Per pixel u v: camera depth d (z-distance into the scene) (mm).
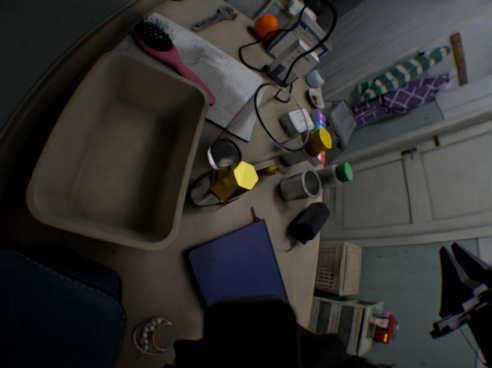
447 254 155
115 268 191
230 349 73
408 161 1322
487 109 727
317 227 348
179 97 228
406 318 860
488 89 723
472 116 833
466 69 782
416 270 949
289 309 78
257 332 74
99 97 176
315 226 345
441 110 1075
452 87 895
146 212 228
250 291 278
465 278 119
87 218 178
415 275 941
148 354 179
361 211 1584
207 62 338
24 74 104
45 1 78
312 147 345
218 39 382
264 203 356
